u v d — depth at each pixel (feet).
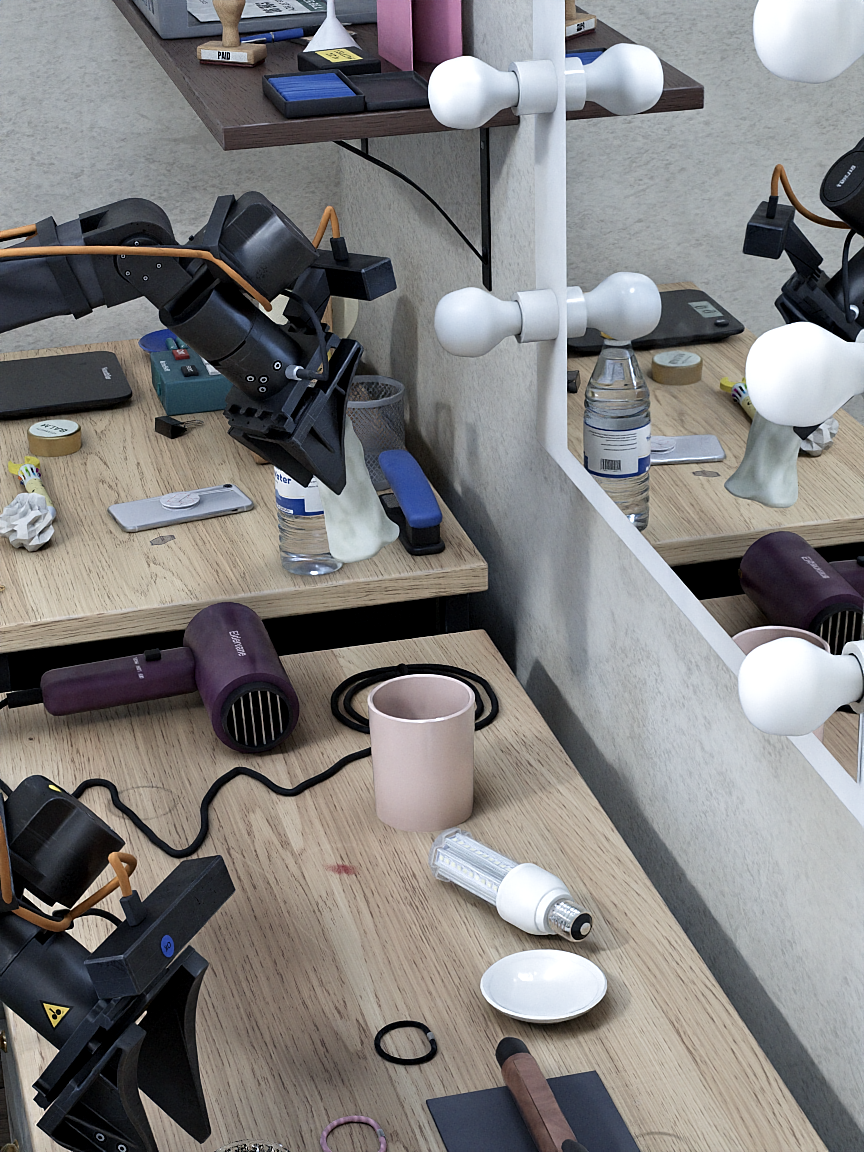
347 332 8.864
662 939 6.262
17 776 7.113
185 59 8.151
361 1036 5.914
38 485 8.578
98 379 9.544
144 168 9.974
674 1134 5.541
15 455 9.012
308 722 7.370
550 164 6.787
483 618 8.767
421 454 9.382
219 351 6.421
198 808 6.922
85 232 6.372
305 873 6.595
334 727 7.338
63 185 9.919
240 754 7.201
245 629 7.374
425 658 7.736
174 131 9.947
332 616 8.102
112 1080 4.972
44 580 8.012
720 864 6.600
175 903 4.931
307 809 6.903
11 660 7.884
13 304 6.273
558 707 7.960
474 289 6.862
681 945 6.235
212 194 10.083
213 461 8.910
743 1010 6.562
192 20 8.640
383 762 6.736
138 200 6.387
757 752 6.218
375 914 6.403
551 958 6.105
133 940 4.813
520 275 7.768
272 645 7.400
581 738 7.746
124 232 6.218
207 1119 5.238
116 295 6.277
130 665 7.355
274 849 6.711
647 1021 5.940
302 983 6.124
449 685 6.862
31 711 7.477
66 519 8.463
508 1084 5.556
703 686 6.557
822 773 5.392
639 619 7.023
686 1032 5.895
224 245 6.325
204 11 8.734
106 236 6.214
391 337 9.630
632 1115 5.608
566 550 7.650
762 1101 5.642
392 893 6.493
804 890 6.015
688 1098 5.660
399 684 6.872
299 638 8.103
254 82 7.830
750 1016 6.514
